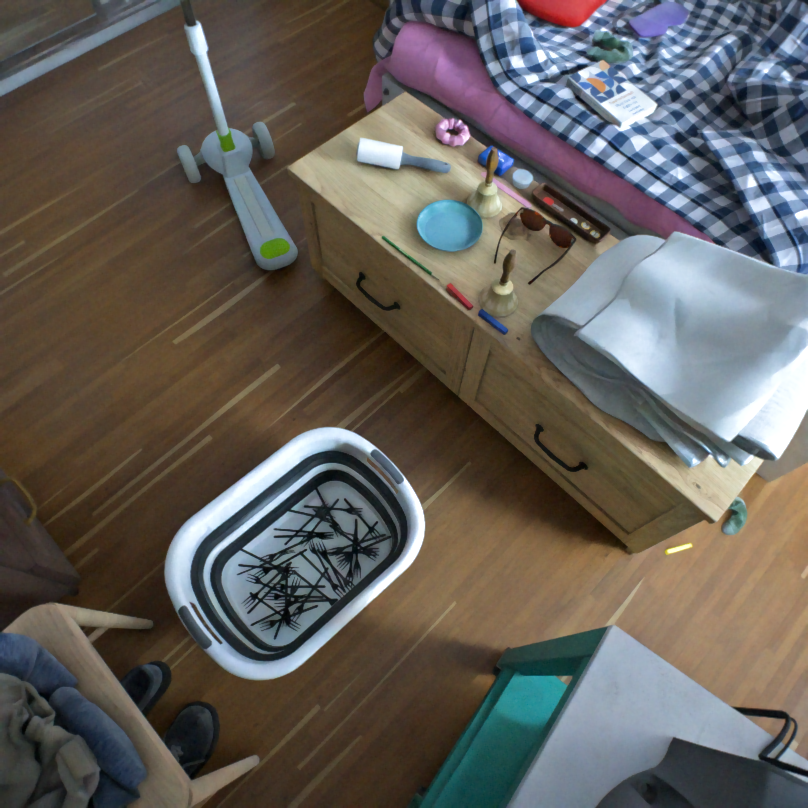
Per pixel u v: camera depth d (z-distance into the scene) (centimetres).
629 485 122.1
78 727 79.6
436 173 138.1
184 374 164.3
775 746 60.5
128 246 182.9
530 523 148.9
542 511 150.2
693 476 107.6
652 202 125.8
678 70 136.6
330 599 137.8
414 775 124.8
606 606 140.7
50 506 147.5
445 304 127.7
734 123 130.2
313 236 156.3
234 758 125.2
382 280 144.8
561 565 144.6
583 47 139.9
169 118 207.8
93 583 139.8
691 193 121.4
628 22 144.1
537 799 58.8
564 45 140.2
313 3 238.7
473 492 151.9
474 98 141.6
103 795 76.6
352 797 122.7
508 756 107.8
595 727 61.7
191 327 170.9
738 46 136.0
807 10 125.6
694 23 145.6
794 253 109.9
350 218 131.6
